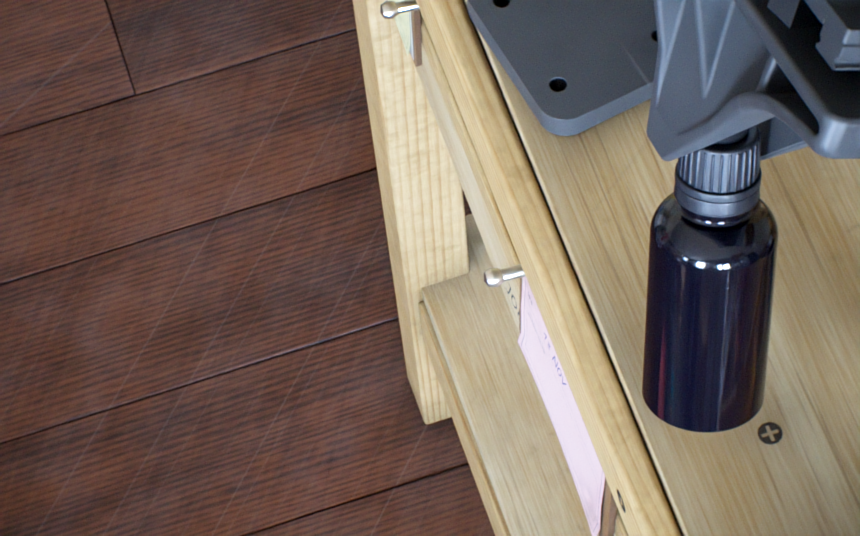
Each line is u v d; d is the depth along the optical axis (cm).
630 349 82.0
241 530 177.7
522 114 86.7
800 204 84.3
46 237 190.4
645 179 85.1
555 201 84.9
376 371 183.3
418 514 177.6
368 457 180.0
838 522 78.7
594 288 83.2
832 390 80.9
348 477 179.3
